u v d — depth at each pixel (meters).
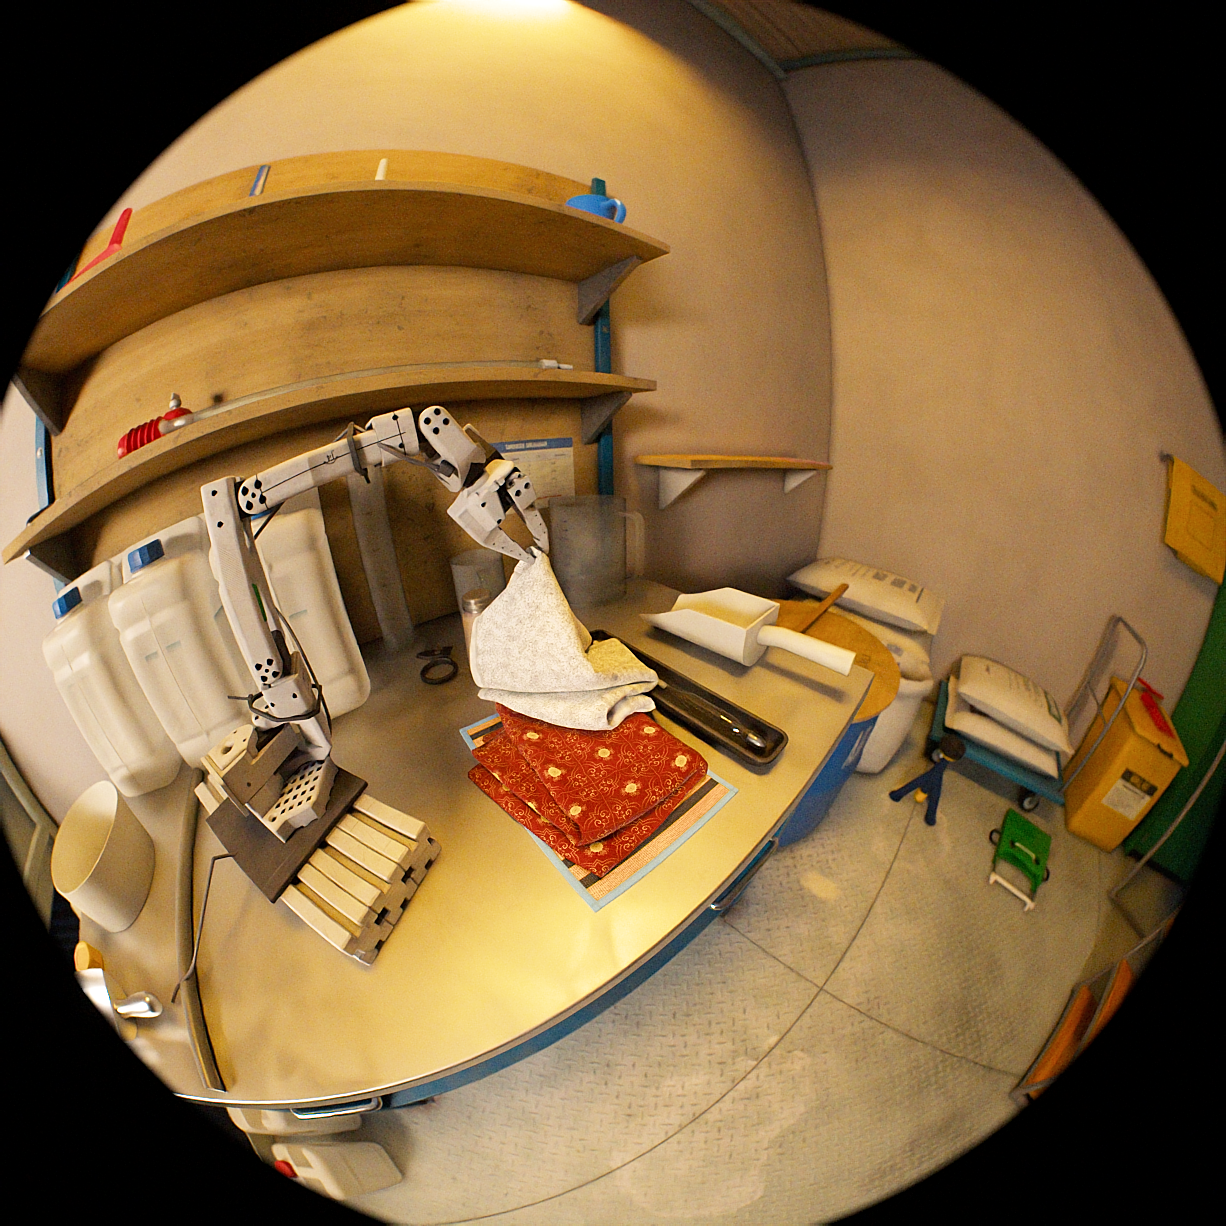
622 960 0.171
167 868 0.118
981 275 0.521
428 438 0.222
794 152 0.664
